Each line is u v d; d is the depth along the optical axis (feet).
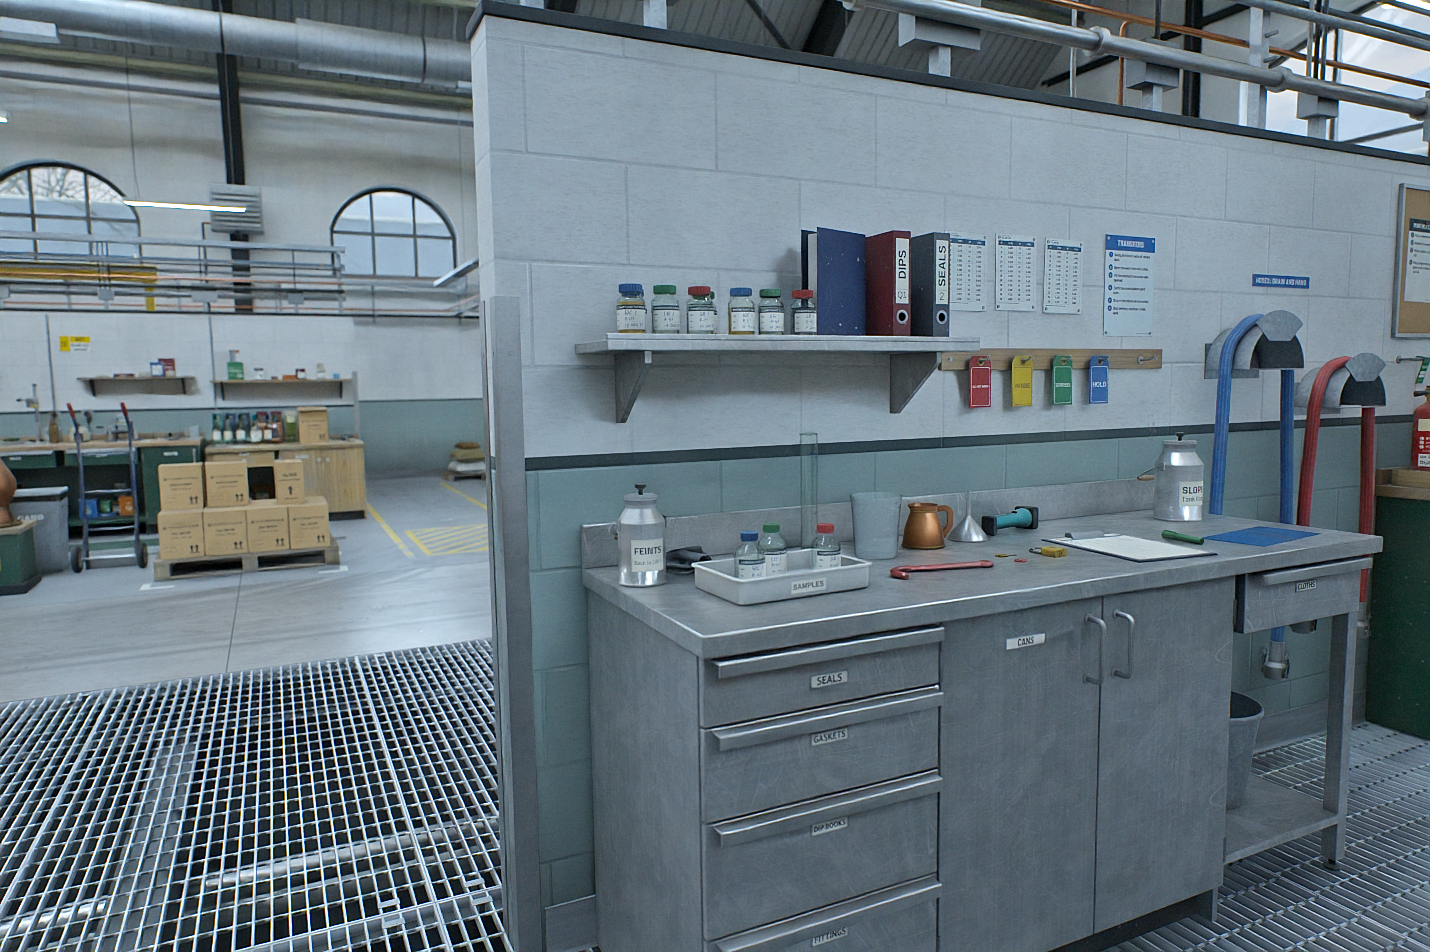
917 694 5.548
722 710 5.036
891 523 7.854
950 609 5.580
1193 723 6.794
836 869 5.465
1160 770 6.674
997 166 8.143
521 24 6.247
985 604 5.700
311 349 31.090
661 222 6.805
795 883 5.343
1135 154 8.870
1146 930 7.054
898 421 7.896
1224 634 6.867
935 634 5.515
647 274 6.790
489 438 6.723
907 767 5.639
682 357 6.967
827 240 6.870
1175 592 6.588
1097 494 8.908
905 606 5.439
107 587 20.224
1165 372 9.301
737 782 5.115
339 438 31.580
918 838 5.723
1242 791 7.968
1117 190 8.804
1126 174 8.839
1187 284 9.338
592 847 6.971
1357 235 10.509
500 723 6.933
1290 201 9.941
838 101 7.380
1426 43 10.841
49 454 26.254
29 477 27.961
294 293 30.844
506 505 6.461
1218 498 9.319
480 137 6.462
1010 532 8.007
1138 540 7.416
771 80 7.105
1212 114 43.333
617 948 6.570
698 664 5.022
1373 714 11.228
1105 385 8.789
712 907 5.110
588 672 6.842
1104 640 6.095
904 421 7.924
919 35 7.826
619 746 6.280
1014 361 8.262
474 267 35.941
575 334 6.588
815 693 5.296
